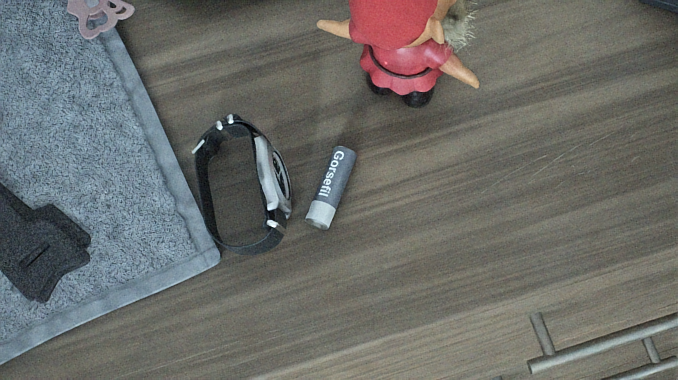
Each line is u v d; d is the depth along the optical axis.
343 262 0.690
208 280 0.686
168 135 0.719
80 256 0.681
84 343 0.673
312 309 0.680
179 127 0.721
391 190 0.706
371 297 0.683
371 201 0.703
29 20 0.742
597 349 0.775
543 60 0.736
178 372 0.667
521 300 0.686
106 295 0.678
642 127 0.720
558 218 0.700
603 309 0.849
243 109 0.725
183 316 0.679
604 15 0.748
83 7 0.734
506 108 0.725
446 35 0.629
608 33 0.743
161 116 0.723
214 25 0.745
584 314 0.844
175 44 0.741
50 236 0.685
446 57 0.660
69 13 0.744
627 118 0.722
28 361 0.670
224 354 0.671
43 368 0.668
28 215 0.694
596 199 0.704
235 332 0.675
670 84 0.730
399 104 0.726
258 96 0.728
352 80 0.732
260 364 0.669
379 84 0.688
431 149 0.715
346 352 0.674
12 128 0.716
